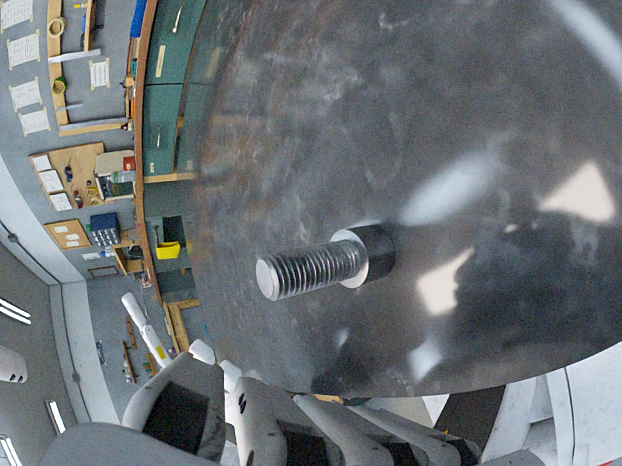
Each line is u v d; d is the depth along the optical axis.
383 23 0.108
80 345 2.245
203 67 0.459
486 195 0.086
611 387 0.117
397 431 0.052
